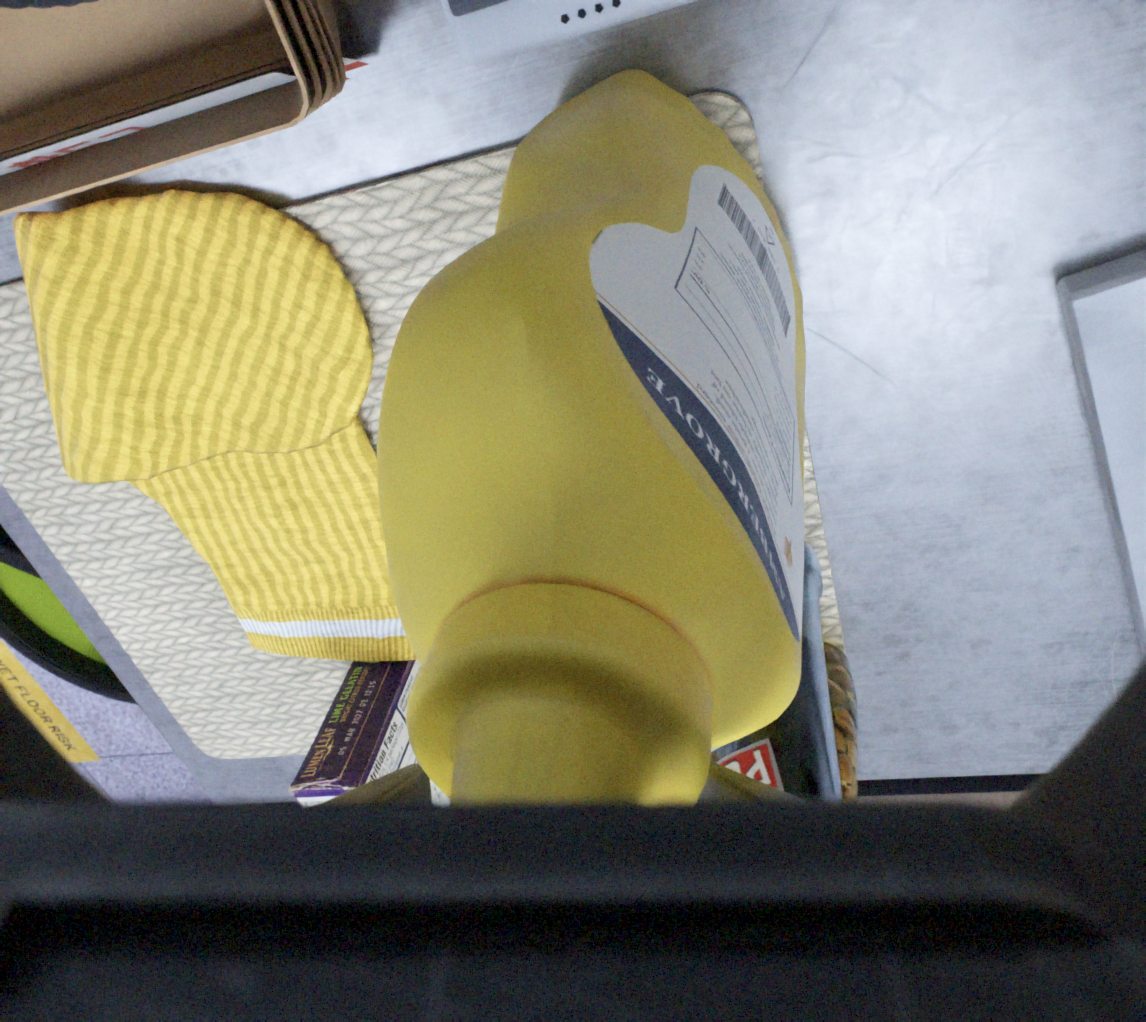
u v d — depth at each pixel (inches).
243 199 10.70
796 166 9.56
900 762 14.43
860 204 9.67
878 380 10.78
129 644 15.94
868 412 11.04
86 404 11.69
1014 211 9.43
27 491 14.19
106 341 11.33
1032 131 8.98
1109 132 8.87
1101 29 8.40
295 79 8.32
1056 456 10.93
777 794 4.39
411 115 9.97
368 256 10.85
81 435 12.00
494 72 9.56
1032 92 8.79
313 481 12.80
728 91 9.26
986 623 12.55
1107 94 8.69
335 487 12.75
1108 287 9.23
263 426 12.20
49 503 14.26
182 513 13.63
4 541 39.78
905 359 10.57
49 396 11.93
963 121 9.04
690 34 9.03
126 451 12.11
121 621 15.61
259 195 10.83
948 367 10.53
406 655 13.88
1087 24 8.40
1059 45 8.53
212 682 16.14
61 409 11.89
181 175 10.86
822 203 9.73
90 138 8.75
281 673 15.65
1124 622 12.14
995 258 9.74
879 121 9.17
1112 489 10.51
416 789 5.21
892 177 9.46
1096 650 12.48
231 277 11.09
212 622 15.20
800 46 8.91
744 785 4.68
